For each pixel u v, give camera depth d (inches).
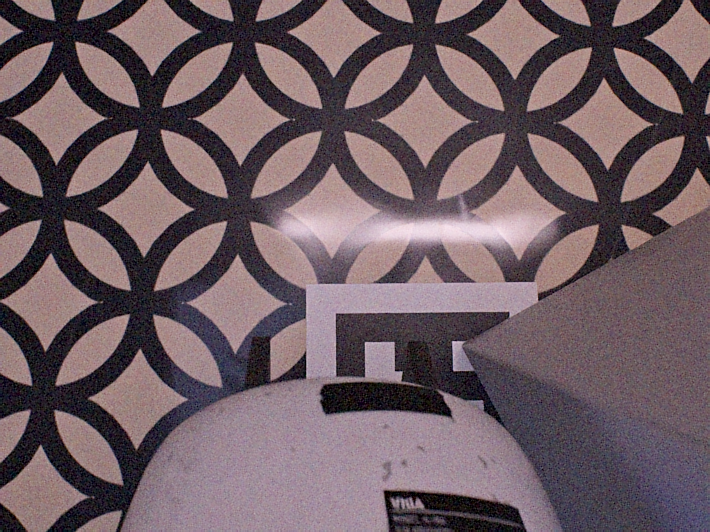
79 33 7.34
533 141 7.25
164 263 7.06
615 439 3.17
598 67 7.35
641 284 5.02
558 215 7.16
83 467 6.82
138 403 6.89
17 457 6.82
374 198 7.16
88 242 7.08
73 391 6.90
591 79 7.34
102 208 7.12
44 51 7.31
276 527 2.24
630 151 7.25
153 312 7.00
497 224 7.14
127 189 7.14
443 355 6.97
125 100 7.25
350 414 2.83
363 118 7.26
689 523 2.74
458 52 7.35
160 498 2.64
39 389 6.90
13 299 7.00
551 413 4.31
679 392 2.71
